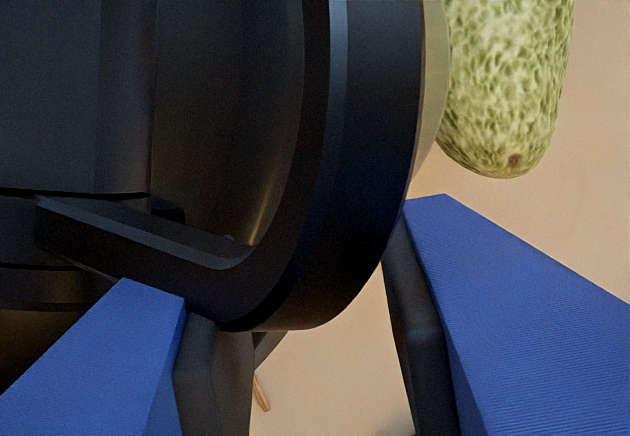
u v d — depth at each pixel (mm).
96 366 78
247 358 103
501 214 403
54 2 117
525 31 332
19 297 117
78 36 117
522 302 76
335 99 74
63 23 117
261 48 135
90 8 116
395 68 75
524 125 336
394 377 425
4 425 71
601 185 404
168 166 132
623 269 419
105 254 102
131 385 74
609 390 61
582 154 398
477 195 399
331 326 413
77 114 117
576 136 395
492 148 337
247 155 136
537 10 334
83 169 117
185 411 78
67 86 117
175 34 131
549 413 59
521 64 332
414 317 80
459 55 333
